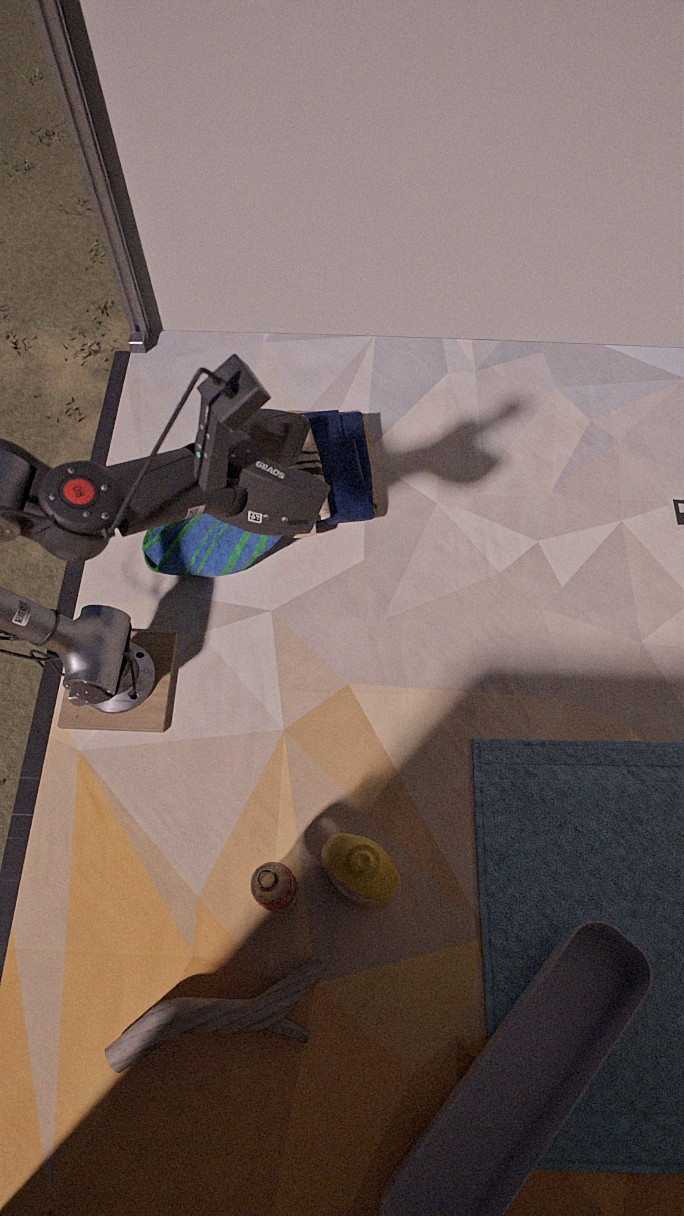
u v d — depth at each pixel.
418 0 0.850
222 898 0.912
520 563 1.130
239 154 1.032
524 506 1.177
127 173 1.062
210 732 1.007
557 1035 0.842
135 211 1.119
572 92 0.940
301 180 1.066
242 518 0.709
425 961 0.883
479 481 1.198
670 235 1.127
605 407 1.272
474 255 1.175
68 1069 0.828
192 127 0.998
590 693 1.038
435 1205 0.770
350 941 0.892
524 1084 0.821
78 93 0.931
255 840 0.944
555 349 1.331
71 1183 0.779
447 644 1.069
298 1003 0.861
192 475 0.652
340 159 1.035
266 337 1.336
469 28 0.876
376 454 1.220
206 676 1.043
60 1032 0.844
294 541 1.143
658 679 1.048
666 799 0.968
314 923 0.901
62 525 0.587
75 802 0.962
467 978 0.875
